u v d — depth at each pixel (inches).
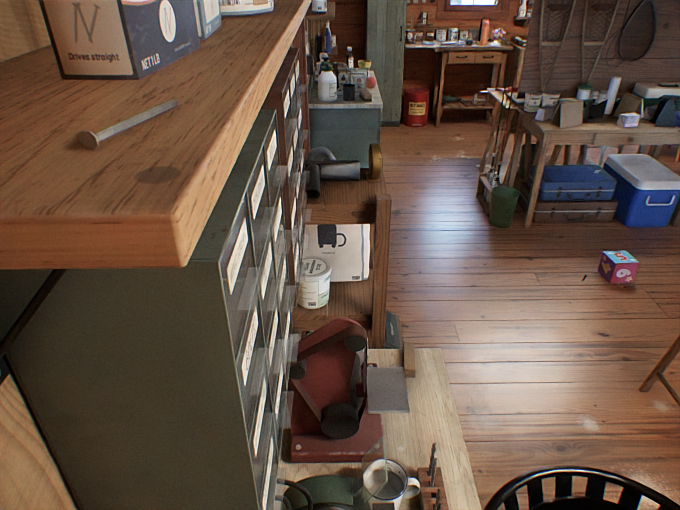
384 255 51.39
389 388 40.58
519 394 91.23
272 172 22.91
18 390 13.16
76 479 15.15
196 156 6.87
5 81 10.62
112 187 5.99
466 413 87.52
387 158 192.01
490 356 99.62
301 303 58.16
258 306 16.85
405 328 106.88
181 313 11.86
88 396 13.28
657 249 134.68
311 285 56.06
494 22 215.87
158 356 12.57
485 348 101.59
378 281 53.10
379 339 57.40
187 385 13.13
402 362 54.13
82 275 11.24
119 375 12.89
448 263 128.71
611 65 142.31
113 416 13.70
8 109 8.82
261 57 12.90
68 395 13.24
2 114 8.56
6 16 12.83
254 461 17.73
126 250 5.65
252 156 16.65
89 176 6.27
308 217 50.59
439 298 115.95
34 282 11.32
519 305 113.71
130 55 10.38
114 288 11.44
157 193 5.84
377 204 48.29
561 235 141.16
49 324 11.97
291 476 42.51
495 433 83.93
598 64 142.10
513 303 114.35
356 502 32.66
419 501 40.61
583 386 92.89
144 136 7.58
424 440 45.61
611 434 83.77
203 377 12.98
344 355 39.65
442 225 146.14
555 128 129.45
